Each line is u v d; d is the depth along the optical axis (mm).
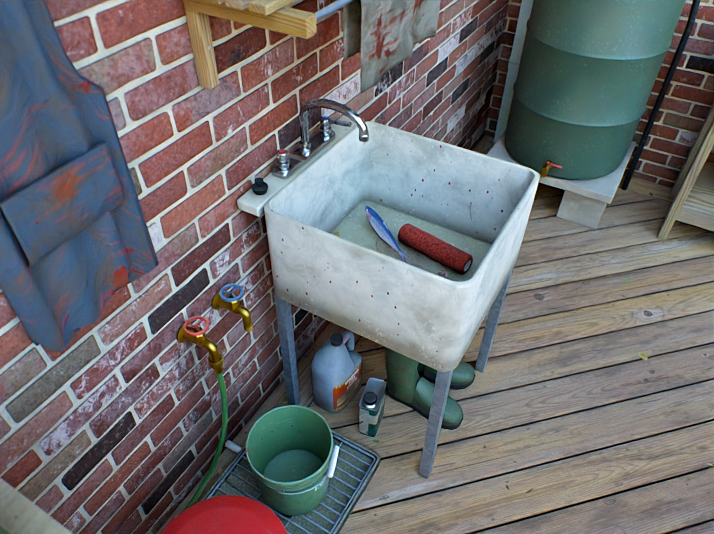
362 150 1724
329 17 1471
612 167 2525
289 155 1416
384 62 1232
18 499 808
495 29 2744
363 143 1710
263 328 1763
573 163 2454
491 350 2132
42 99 831
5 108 780
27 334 999
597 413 1937
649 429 1893
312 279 1420
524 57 2401
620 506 1702
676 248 2571
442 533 1640
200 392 1576
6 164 816
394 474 1770
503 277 1544
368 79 1183
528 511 1689
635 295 2351
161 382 1399
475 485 1747
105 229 1010
